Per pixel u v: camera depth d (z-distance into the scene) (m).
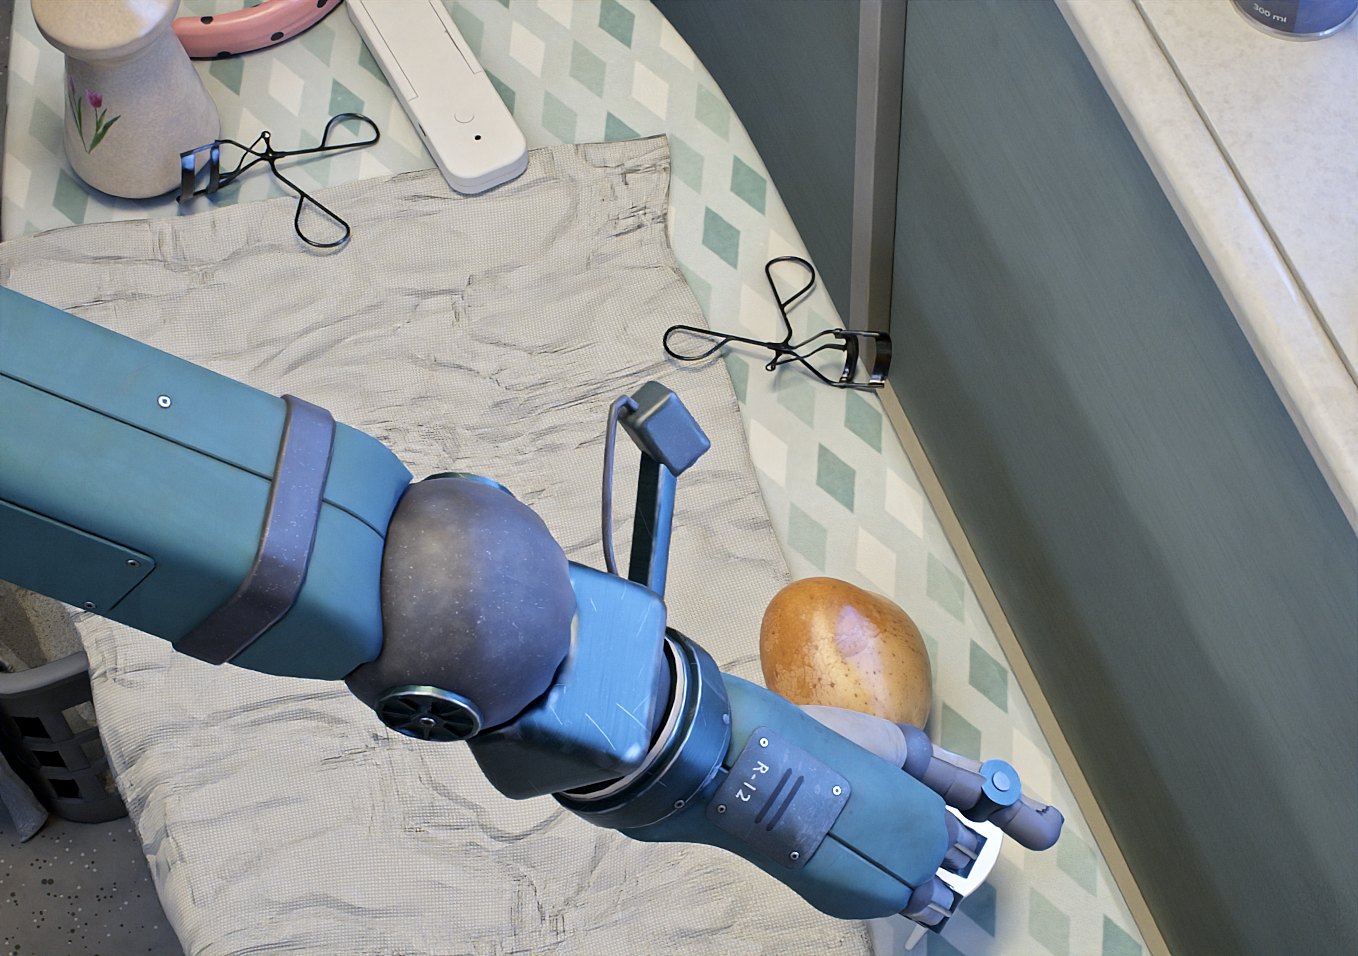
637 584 1.016
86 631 1.426
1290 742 1.489
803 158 2.015
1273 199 1.306
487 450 1.462
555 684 0.986
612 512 1.446
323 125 1.554
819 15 1.861
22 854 2.348
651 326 1.493
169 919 1.385
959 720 1.395
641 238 1.517
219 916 1.348
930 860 1.064
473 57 1.554
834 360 1.485
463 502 0.957
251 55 1.576
